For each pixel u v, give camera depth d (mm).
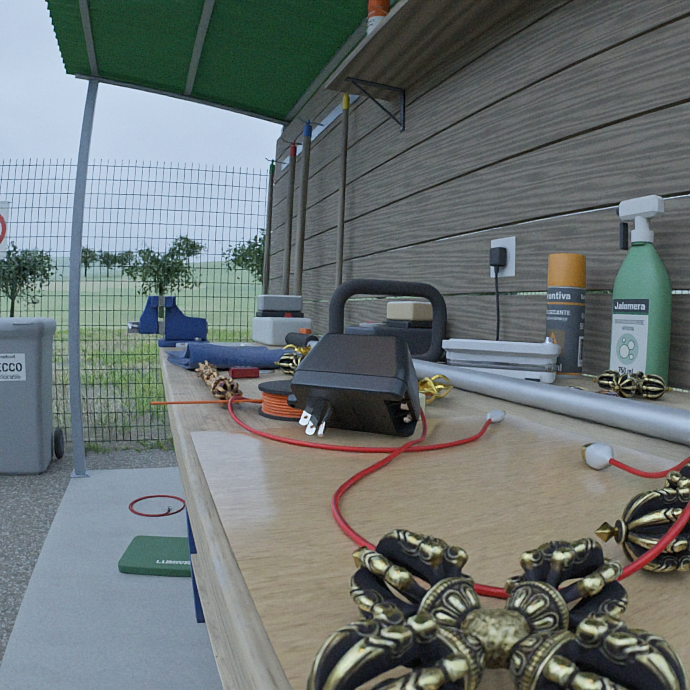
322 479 261
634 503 156
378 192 1612
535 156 937
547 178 912
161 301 1300
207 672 1164
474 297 1149
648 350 625
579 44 792
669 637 115
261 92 2623
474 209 1137
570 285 762
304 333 1207
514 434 375
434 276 1308
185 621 1393
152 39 2081
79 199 2479
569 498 234
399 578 111
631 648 73
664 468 279
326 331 2080
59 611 1322
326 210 2078
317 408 361
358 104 1759
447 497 238
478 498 237
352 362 344
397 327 1220
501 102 1020
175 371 710
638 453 316
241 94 2660
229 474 261
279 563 166
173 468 2925
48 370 2712
